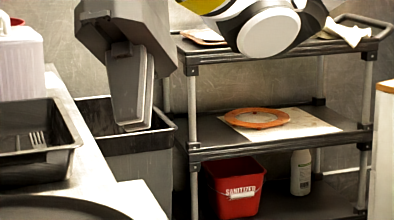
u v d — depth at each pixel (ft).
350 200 9.854
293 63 8.980
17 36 4.449
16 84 4.471
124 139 6.657
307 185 8.757
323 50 7.335
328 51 7.351
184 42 7.696
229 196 7.916
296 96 9.130
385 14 9.216
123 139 6.653
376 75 9.436
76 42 8.007
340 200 8.606
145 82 1.658
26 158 3.218
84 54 8.076
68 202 2.689
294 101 9.141
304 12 2.445
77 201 2.675
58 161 3.306
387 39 9.333
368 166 9.813
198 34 7.752
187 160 7.281
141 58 1.652
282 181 9.233
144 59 1.659
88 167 3.581
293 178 8.710
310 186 8.861
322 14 2.527
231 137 7.745
